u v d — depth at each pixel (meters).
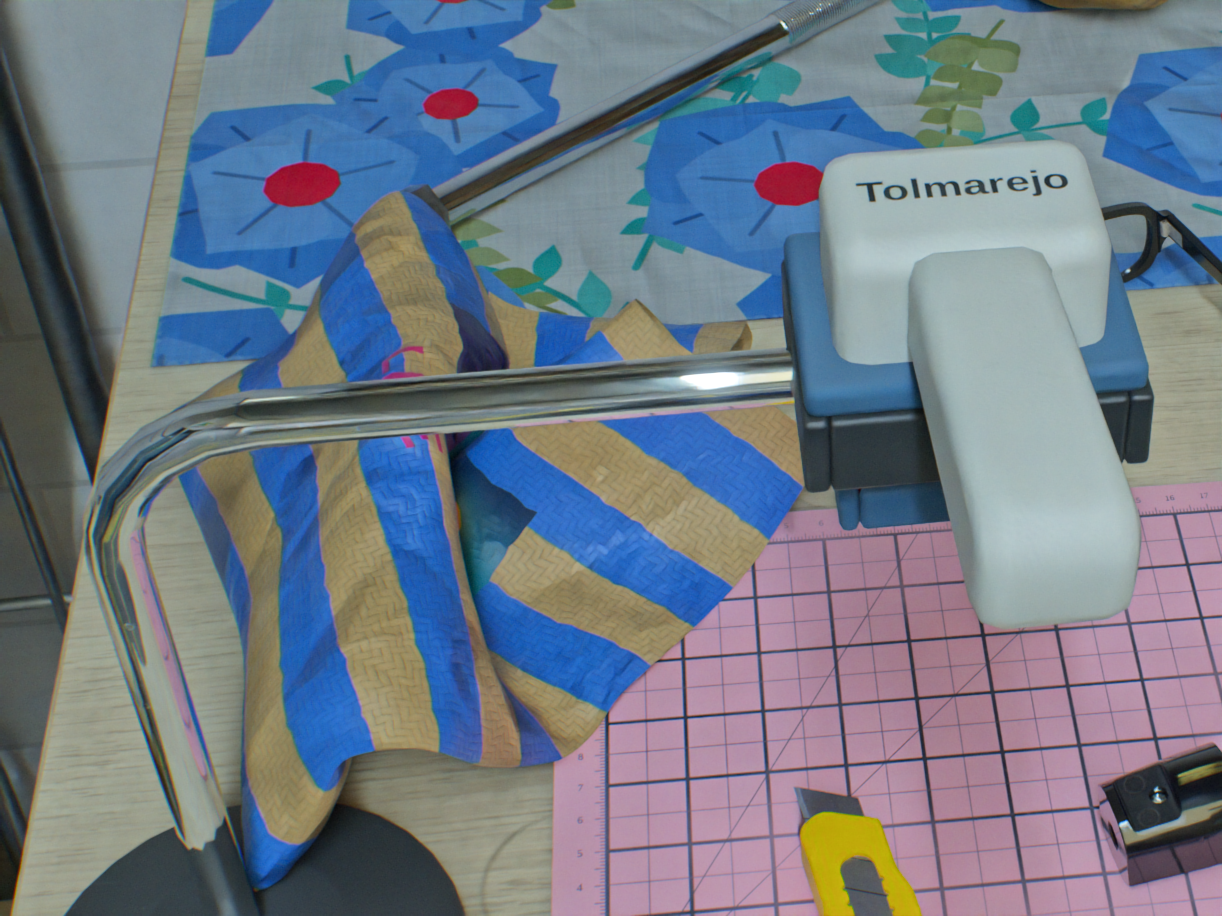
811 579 0.802
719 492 0.804
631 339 0.779
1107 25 1.074
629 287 0.919
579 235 0.942
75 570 1.359
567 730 0.745
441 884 0.689
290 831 0.661
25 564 1.347
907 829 0.724
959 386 0.460
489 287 0.915
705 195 0.965
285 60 1.027
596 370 0.540
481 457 0.787
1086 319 0.526
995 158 0.533
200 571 0.798
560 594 0.786
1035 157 0.534
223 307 0.900
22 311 1.230
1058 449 0.440
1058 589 0.429
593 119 0.969
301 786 0.659
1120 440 0.541
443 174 0.969
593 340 0.787
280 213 0.945
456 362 0.768
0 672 1.401
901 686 0.767
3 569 1.347
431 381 0.535
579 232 0.944
